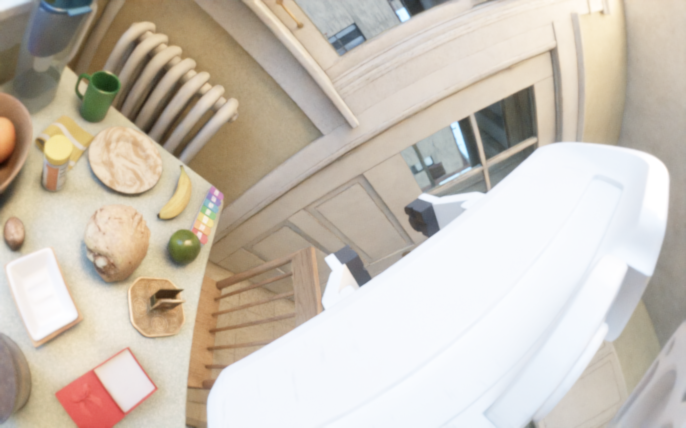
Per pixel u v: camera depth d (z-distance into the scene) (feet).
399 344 0.184
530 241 0.192
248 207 3.366
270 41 1.783
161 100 1.573
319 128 2.592
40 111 0.640
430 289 0.216
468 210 0.285
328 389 0.175
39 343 0.413
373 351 0.190
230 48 1.799
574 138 2.728
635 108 1.781
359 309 0.238
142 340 0.989
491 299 0.172
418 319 0.195
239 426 0.168
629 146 2.409
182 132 1.818
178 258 1.332
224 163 2.829
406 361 0.168
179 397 0.989
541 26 1.496
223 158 2.771
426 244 0.274
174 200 1.513
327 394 0.171
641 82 1.310
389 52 2.096
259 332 4.645
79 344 0.652
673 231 1.602
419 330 0.186
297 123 2.570
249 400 0.192
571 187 0.207
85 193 0.958
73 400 0.449
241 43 1.744
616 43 1.237
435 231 0.415
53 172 0.658
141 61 1.350
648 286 2.614
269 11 1.642
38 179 0.651
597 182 0.192
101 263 0.802
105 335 0.808
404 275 0.248
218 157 2.747
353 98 2.345
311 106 2.377
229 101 1.901
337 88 2.301
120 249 0.852
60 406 0.389
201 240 1.618
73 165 0.890
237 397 0.200
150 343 1.023
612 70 1.634
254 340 4.427
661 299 2.060
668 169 1.445
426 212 0.395
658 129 1.391
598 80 1.868
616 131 2.540
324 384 0.181
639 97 1.542
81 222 0.895
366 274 0.394
